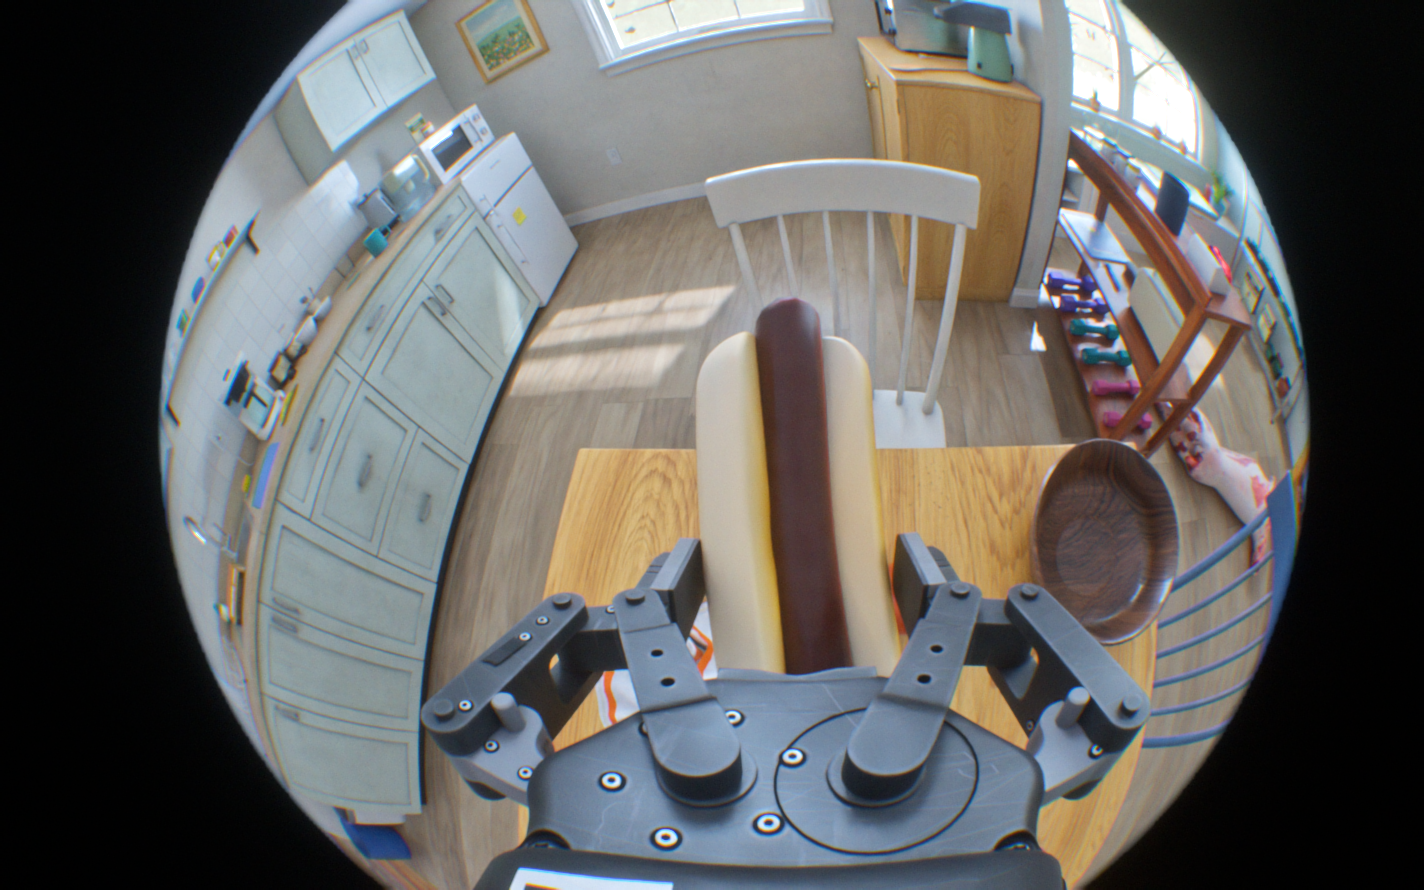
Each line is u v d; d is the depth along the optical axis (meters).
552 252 2.014
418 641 1.122
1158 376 0.625
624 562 0.473
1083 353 1.071
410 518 1.203
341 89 0.623
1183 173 0.985
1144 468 0.295
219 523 0.548
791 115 1.751
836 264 1.706
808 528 0.133
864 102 1.605
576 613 0.095
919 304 1.503
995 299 1.416
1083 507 0.352
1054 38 0.462
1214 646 0.491
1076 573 0.328
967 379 1.303
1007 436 1.171
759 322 0.145
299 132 0.572
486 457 1.652
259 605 0.482
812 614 0.123
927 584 0.100
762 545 0.130
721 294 1.764
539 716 0.066
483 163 1.414
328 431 0.868
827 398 0.149
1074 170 1.178
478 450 1.659
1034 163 0.880
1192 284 0.419
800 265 1.749
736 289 1.759
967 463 0.432
